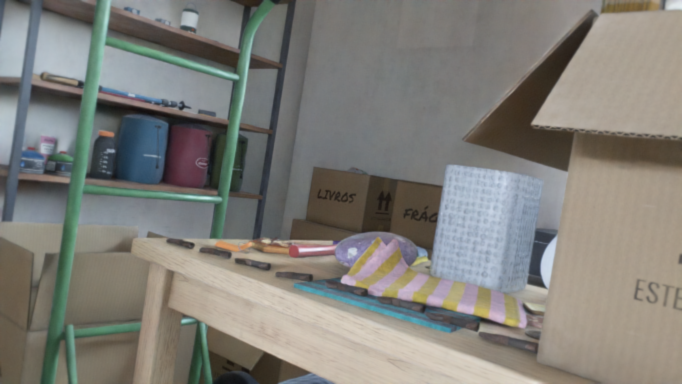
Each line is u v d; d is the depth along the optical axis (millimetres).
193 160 2874
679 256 428
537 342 561
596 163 469
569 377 461
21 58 2522
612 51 430
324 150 3677
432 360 499
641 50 418
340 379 600
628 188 453
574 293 473
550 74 531
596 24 466
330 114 3668
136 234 1596
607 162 464
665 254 434
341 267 830
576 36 500
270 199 3756
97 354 1212
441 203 2666
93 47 1057
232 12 3328
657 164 441
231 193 2994
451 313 613
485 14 3037
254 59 3006
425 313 593
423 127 3225
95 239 1507
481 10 3053
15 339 1125
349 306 591
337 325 568
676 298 427
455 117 3103
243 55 1316
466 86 3075
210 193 2893
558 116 396
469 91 3062
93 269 1154
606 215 462
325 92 3709
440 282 753
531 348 509
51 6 2476
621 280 452
